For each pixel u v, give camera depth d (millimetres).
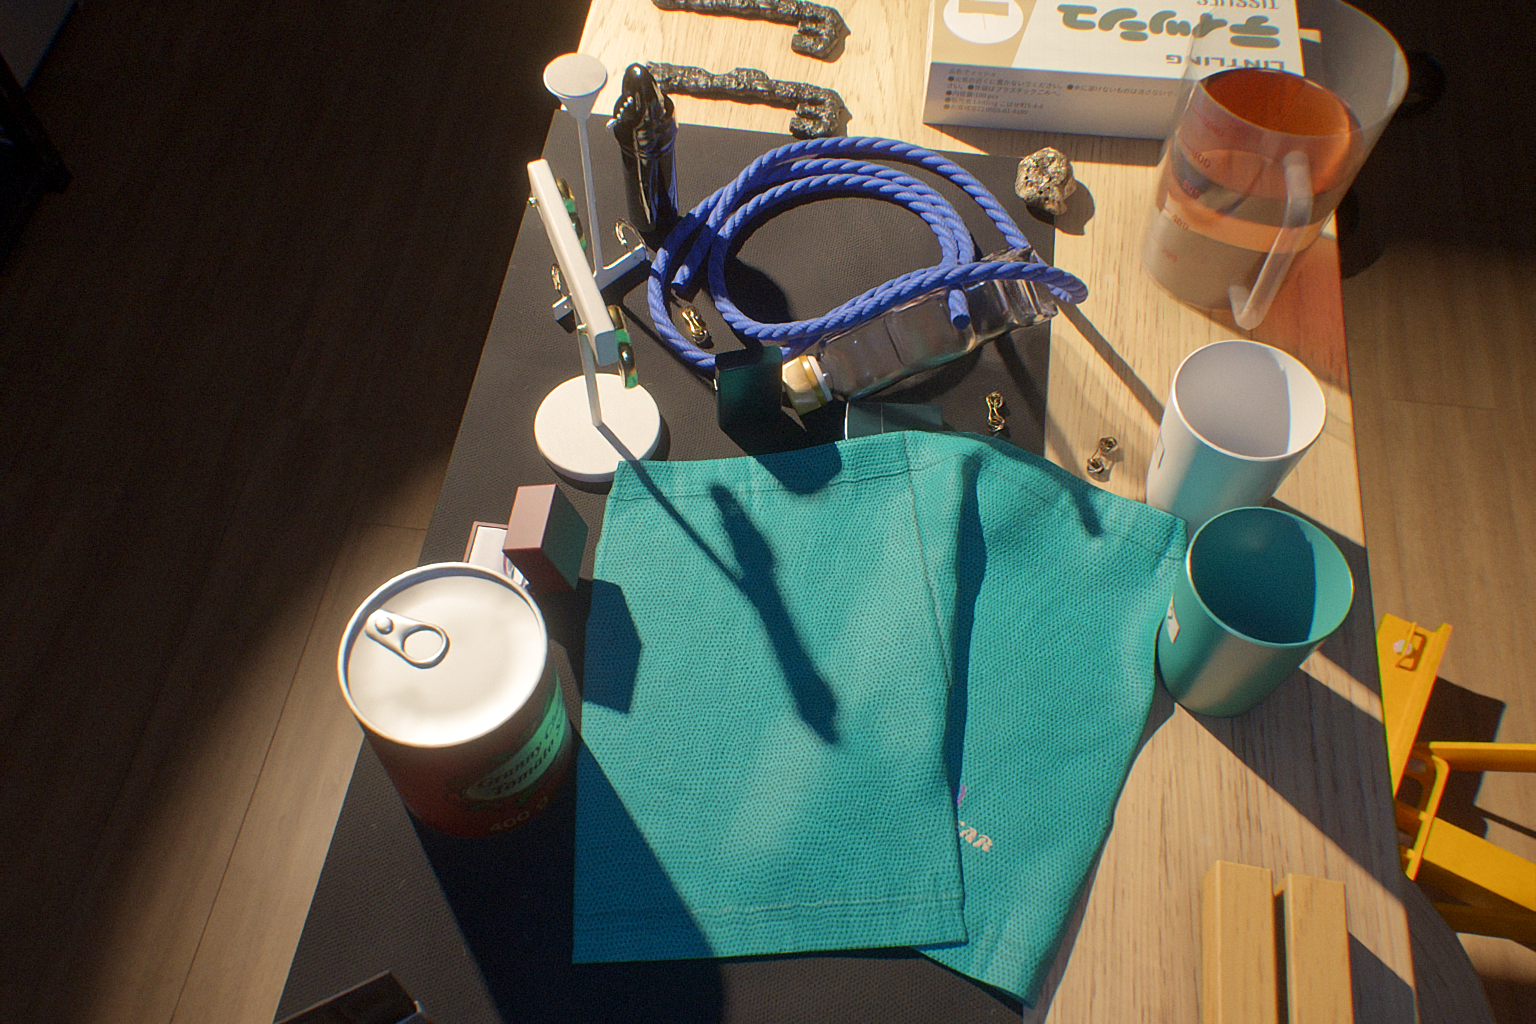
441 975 647
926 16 994
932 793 685
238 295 2087
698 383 824
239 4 2414
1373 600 1843
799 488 783
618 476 779
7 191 2103
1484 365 2044
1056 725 712
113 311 2067
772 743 703
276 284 2099
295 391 1998
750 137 929
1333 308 860
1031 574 756
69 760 1709
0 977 1580
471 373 2018
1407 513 1913
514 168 2229
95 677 1766
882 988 645
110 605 1818
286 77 2326
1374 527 1901
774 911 659
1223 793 698
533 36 2387
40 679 1764
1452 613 1834
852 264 873
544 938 655
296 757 1713
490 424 807
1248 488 710
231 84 2315
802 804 679
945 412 815
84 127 2257
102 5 2404
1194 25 915
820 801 680
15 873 1639
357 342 2045
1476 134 2284
